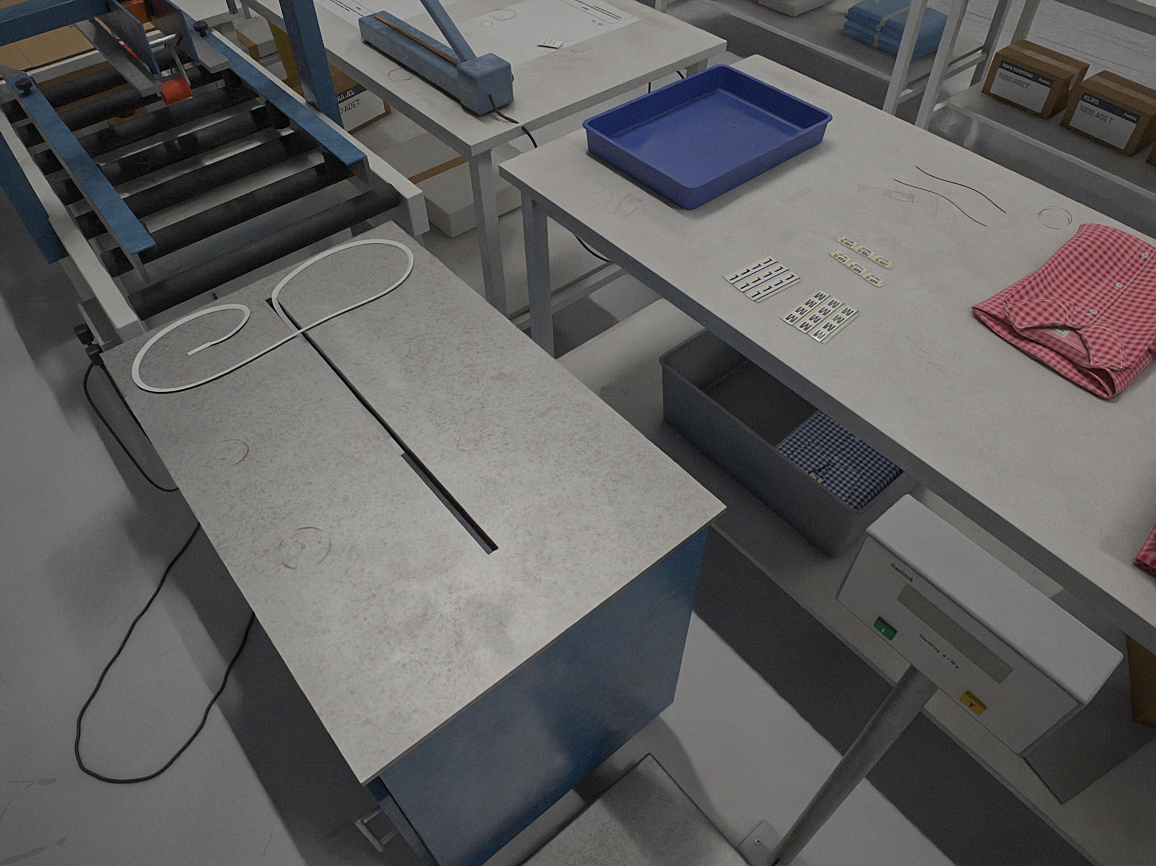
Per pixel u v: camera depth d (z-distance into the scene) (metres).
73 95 1.988
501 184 2.482
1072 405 1.188
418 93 1.862
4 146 1.473
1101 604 0.998
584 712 1.266
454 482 1.138
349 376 1.280
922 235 1.470
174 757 1.645
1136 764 1.394
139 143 1.882
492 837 1.356
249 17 4.019
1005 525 1.062
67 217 1.600
